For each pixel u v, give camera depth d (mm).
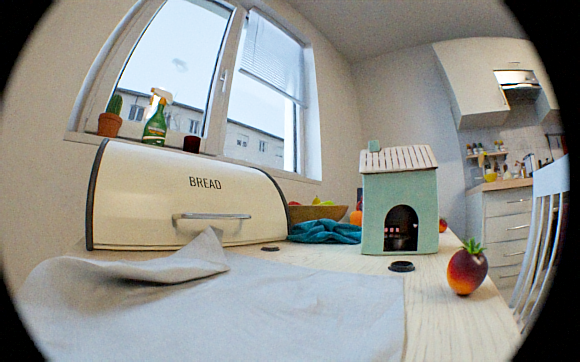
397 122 1520
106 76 408
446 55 870
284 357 57
